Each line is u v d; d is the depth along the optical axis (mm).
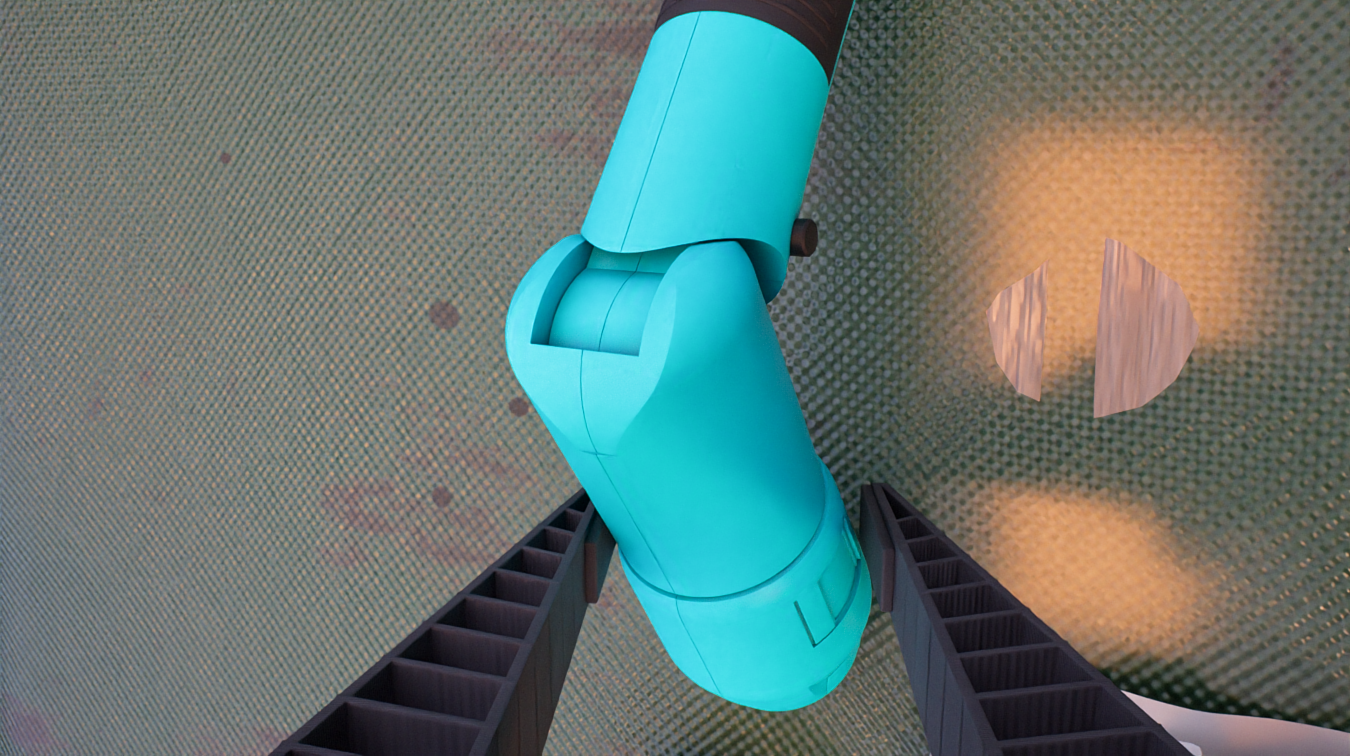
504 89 257
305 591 307
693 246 148
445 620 136
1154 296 198
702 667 191
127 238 318
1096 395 204
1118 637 207
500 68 257
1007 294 210
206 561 324
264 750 322
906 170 215
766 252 159
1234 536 196
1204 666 200
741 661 185
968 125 209
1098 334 203
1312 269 186
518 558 159
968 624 134
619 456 149
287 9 285
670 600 178
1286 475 191
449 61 263
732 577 170
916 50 211
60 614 356
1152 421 200
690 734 253
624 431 144
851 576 192
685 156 153
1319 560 190
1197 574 199
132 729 348
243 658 322
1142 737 106
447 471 278
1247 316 191
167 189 311
